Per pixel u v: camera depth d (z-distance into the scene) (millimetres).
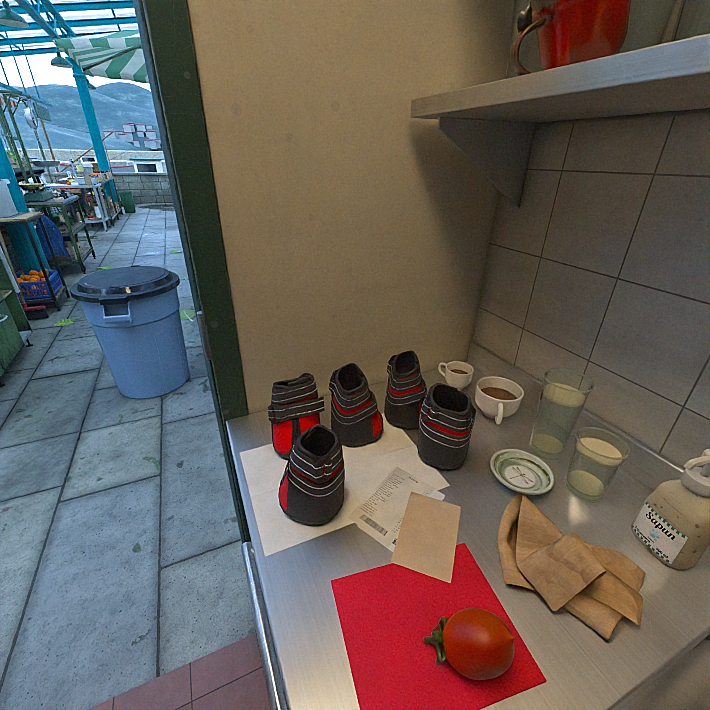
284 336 712
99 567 1375
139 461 1853
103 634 1184
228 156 548
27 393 2364
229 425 719
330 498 506
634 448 604
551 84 385
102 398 2326
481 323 891
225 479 1757
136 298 2003
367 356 817
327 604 433
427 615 421
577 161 613
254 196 585
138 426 2091
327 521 523
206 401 2312
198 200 551
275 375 742
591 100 410
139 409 2230
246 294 647
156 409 2232
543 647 398
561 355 706
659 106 447
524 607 433
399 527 524
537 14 408
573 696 362
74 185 6846
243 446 667
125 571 1363
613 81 333
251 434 696
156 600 1276
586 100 410
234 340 668
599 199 592
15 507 1603
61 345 2960
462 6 591
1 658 1124
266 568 470
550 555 436
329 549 494
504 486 593
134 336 2117
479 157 649
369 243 702
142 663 1118
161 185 11595
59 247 4470
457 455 603
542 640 404
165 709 1022
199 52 484
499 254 801
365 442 665
